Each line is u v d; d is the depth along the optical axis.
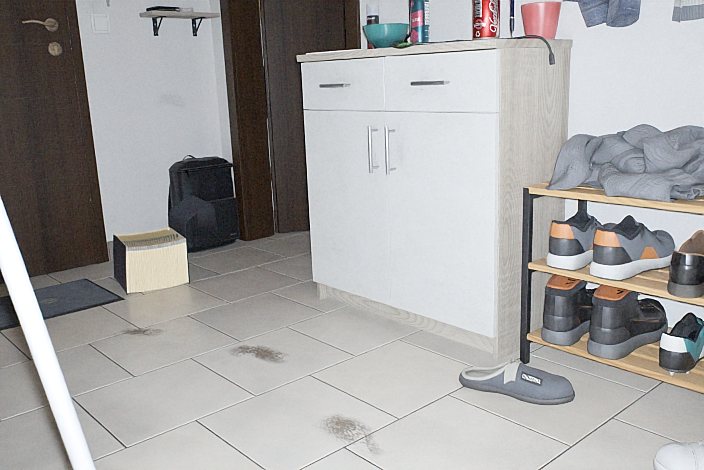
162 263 2.621
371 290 2.178
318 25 3.305
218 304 2.424
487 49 1.735
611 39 1.787
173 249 2.634
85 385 1.808
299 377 1.804
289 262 2.943
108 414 1.643
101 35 2.923
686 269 1.424
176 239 2.672
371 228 2.122
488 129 1.713
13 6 2.649
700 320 1.569
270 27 3.242
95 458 1.450
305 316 2.265
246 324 2.213
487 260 1.794
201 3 3.211
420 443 1.457
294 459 1.416
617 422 1.511
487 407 1.602
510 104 1.721
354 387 1.733
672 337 1.494
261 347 2.015
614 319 1.593
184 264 2.666
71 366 1.935
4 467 1.430
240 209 3.342
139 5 3.014
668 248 1.669
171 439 1.515
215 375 1.837
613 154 1.631
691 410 1.550
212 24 3.252
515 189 1.791
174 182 3.093
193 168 3.064
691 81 1.656
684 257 1.426
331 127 2.178
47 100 2.785
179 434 1.535
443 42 1.817
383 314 2.232
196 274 2.816
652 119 1.745
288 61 3.301
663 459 1.280
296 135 3.391
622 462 1.358
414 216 1.969
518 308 1.887
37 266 2.857
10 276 0.719
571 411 1.567
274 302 2.421
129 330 2.199
